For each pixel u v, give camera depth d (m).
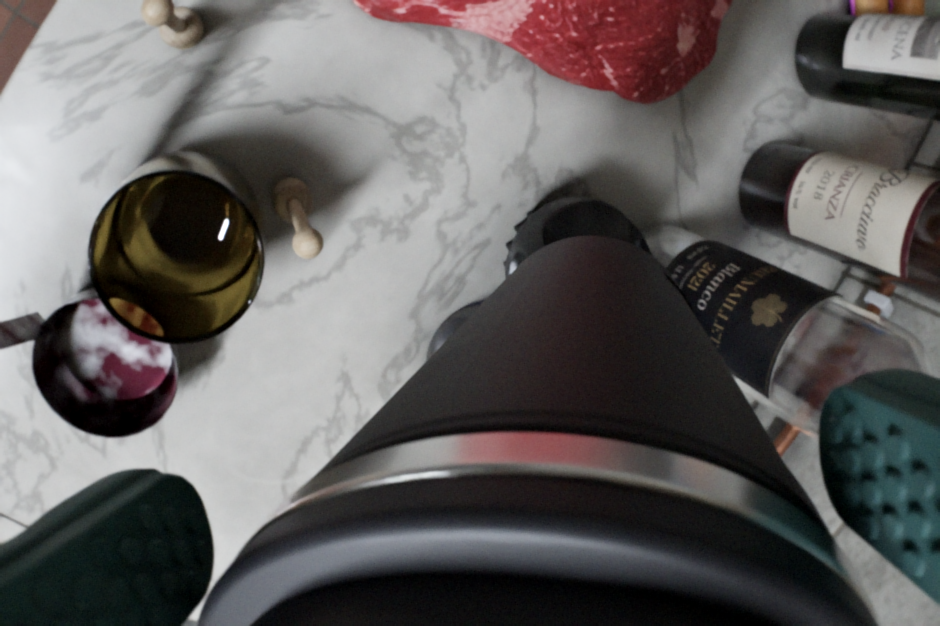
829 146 0.457
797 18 0.398
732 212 0.438
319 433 0.375
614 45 0.335
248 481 0.368
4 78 0.876
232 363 0.337
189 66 0.272
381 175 0.332
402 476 0.052
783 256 0.479
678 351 0.088
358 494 0.051
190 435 0.342
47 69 0.243
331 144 0.315
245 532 0.381
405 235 0.350
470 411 0.063
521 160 0.359
